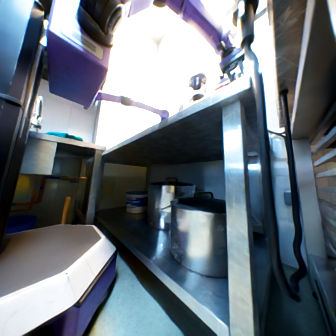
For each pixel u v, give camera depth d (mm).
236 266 221
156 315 354
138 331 316
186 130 423
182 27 1400
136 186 1340
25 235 451
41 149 563
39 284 247
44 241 412
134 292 425
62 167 1042
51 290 249
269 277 345
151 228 653
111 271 412
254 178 696
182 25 1405
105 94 748
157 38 1712
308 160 466
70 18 356
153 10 1409
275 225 164
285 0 178
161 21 1506
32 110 423
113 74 1252
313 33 145
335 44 156
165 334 311
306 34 153
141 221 758
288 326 334
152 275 502
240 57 478
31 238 430
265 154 177
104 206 1088
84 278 299
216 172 865
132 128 1364
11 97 295
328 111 302
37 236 446
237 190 236
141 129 1453
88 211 678
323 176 367
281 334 316
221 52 505
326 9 125
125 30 1407
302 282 483
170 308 374
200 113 314
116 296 409
